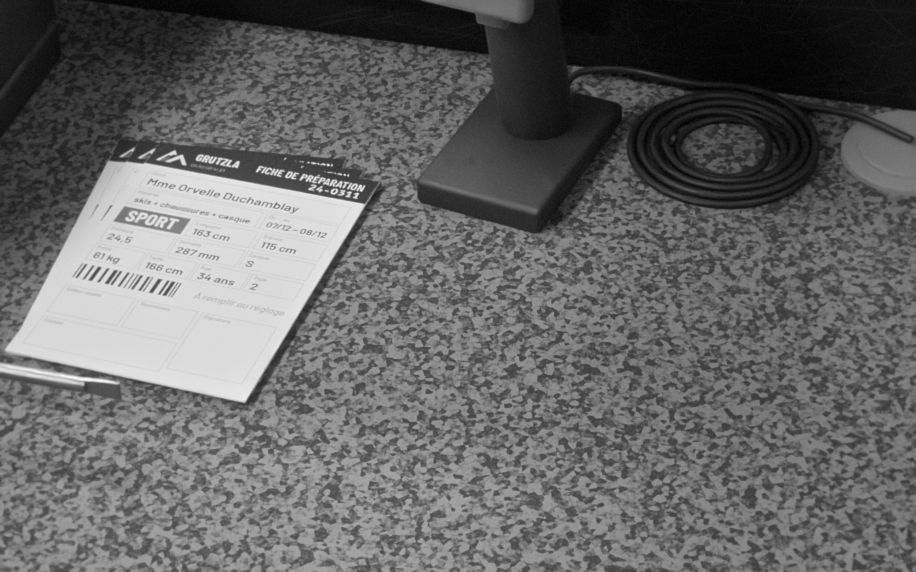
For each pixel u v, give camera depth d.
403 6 1.090
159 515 0.861
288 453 0.885
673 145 1.030
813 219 0.986
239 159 1.026
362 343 0.933
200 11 1.126
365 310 0.949
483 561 0.838
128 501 0.868
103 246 0.981
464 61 1.087
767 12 1.036
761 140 1.031
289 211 0.996
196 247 0.979
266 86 1.076
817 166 1.015
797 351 0.921
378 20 1.099
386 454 0.883
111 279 0.964
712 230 0.982
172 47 1.104
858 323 0.933
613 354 0.923
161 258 0.974
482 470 0.874
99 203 1.009
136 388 0.917
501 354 0.925
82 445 0.892
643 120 1.041
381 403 0.905
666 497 0.860
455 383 0.913
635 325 0.936
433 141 1.038
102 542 0.852
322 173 1.016
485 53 1.094
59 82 1.084
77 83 1.083
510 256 0.973
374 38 1.106
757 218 0.988
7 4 1.032
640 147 1.020
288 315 0.943
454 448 0.884
